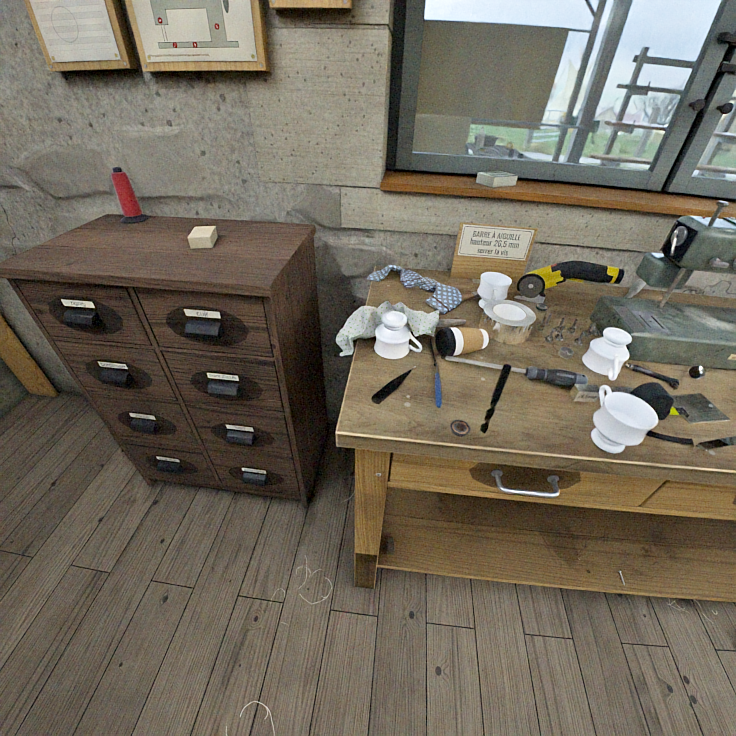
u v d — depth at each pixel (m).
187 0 0.757
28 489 1.390
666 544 1.090
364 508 0.806
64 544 1.231
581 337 0.799
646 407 0.545
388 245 1.125
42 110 0.963
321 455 1.586
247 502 1.396
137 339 0.896
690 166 0.991
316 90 0.876
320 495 1.432
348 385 0.678
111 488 1.415
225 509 1.369
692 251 0.644
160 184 1.074
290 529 1.318
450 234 1.075
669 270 0.697
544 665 1.011
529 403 0.655
